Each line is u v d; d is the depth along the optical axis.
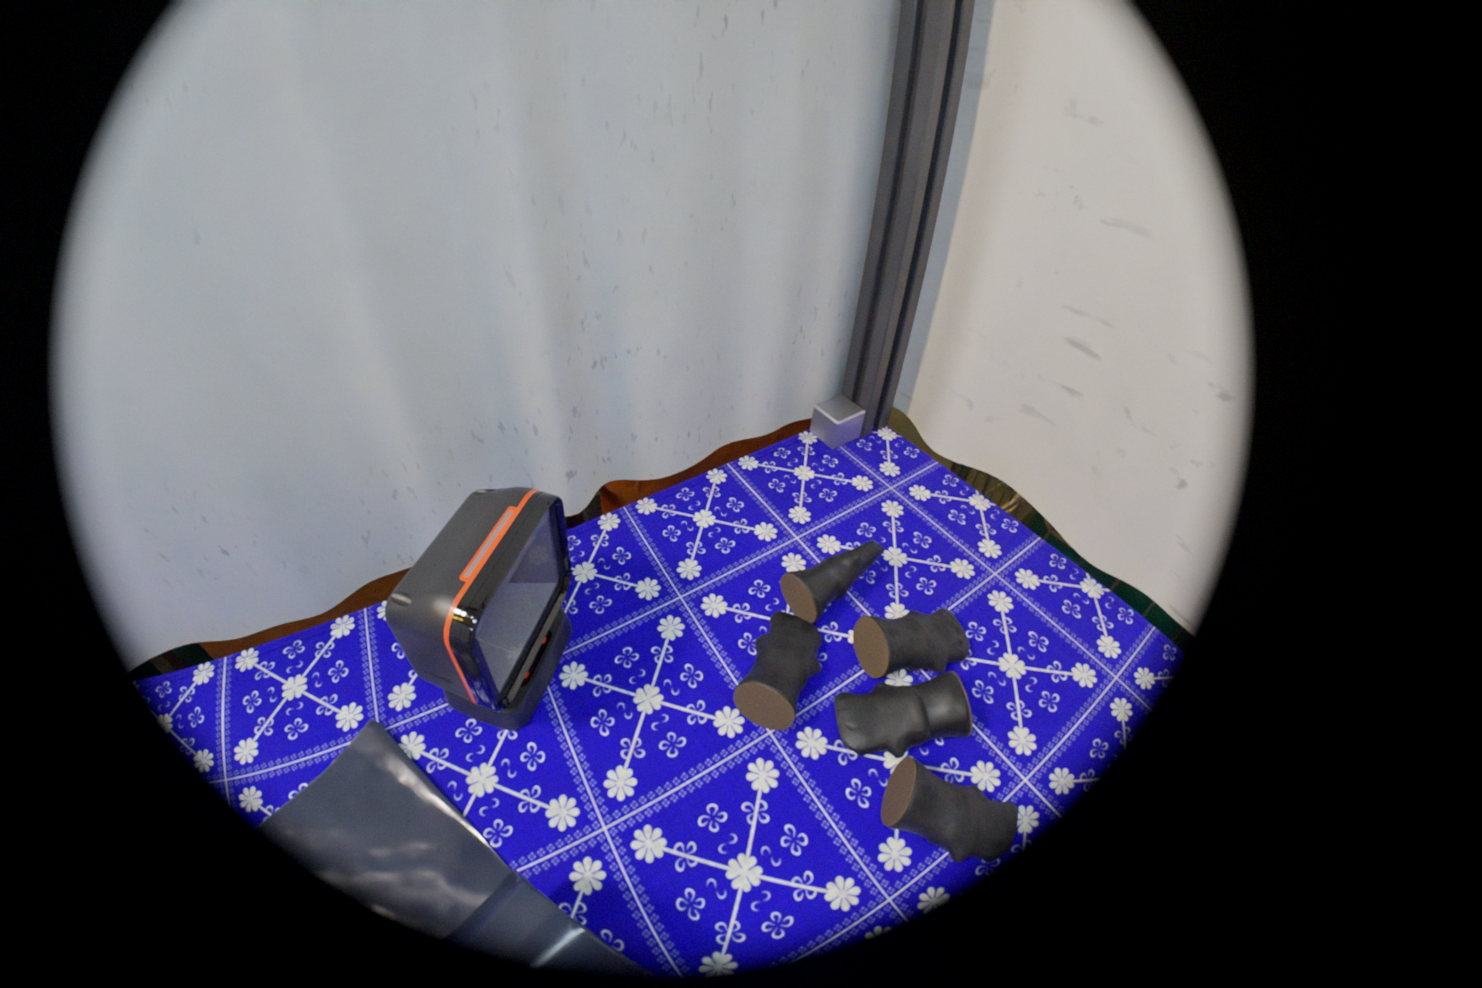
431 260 0.331
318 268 0.293
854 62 0.391
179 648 0.750
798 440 0.551
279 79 0.238
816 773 0.292
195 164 0.240
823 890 0.238
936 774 0.283
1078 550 0.407
